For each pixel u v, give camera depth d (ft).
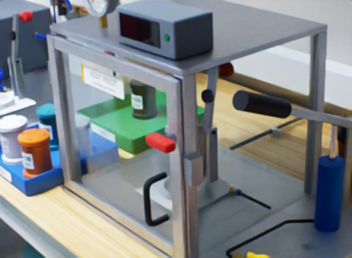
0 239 7.848
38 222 3.557
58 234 3.443
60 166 4.138
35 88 5.383
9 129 4.062
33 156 3.900
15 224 3.942
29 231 3.791
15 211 3.754
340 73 4.376
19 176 3.807
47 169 3.975
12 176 3.888
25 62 5.719
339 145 3.666
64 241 3.381
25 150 3.898
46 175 3.847
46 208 3.693
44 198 3.798
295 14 4.756
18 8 5.734
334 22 4.502
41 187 3.847
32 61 5.764
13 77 5.095
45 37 5.551
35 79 5.587
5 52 5.556
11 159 4.162
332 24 4.521
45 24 5.740
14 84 5.119
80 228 3.492
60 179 3.925
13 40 4.937
